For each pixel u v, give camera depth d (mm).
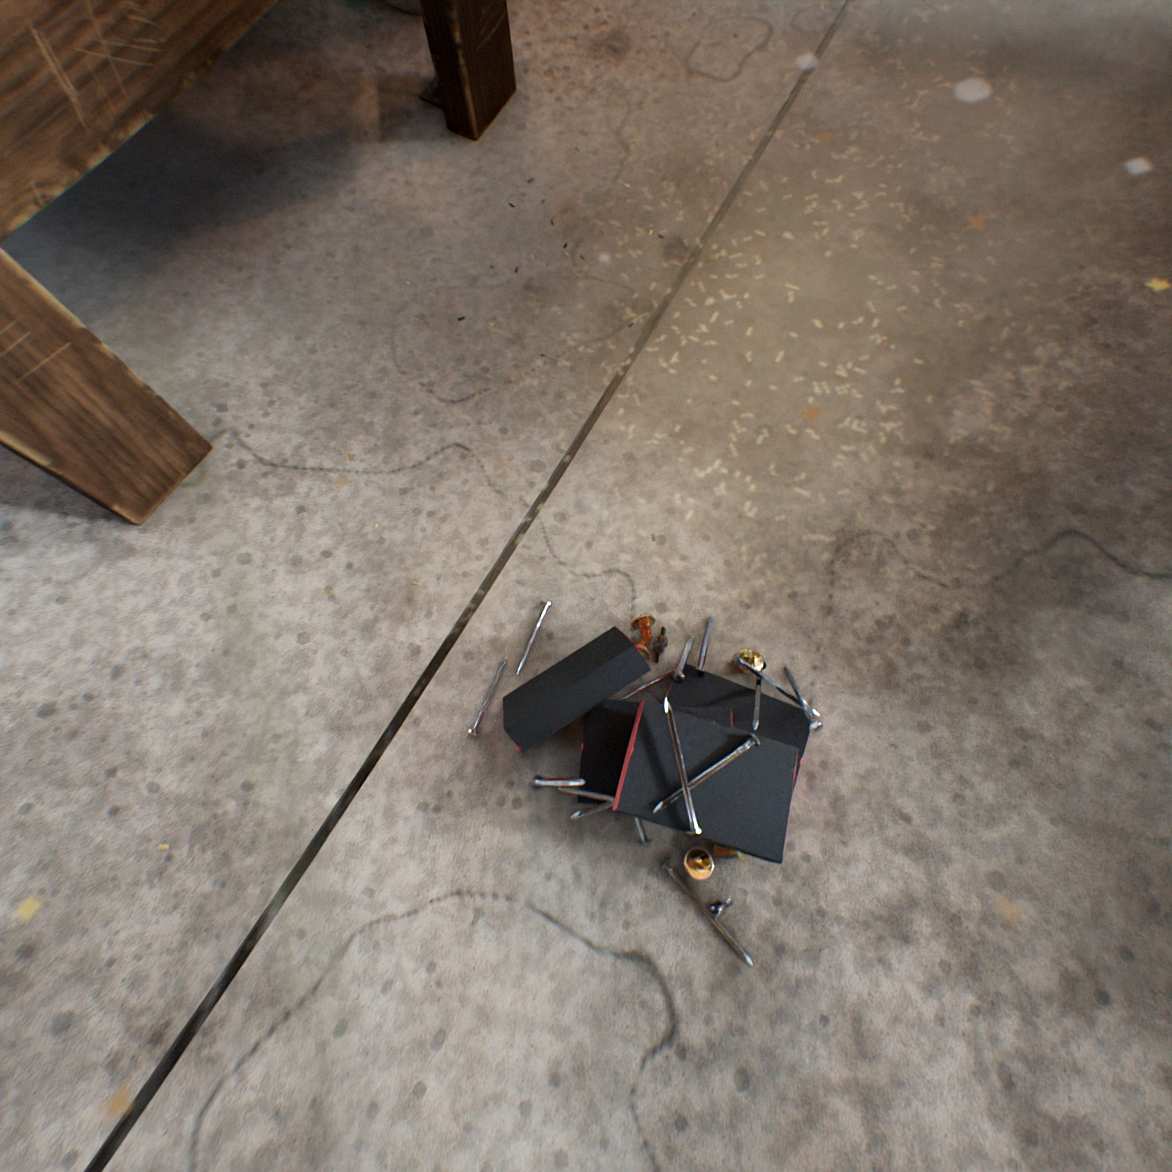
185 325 600
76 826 437
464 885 415
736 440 542
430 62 733
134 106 443
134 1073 387
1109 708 451
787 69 714
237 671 474
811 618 479
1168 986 393
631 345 585
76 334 426
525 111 704
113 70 427
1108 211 621
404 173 673
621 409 557
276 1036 389
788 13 746
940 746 442
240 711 462
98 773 449
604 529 513
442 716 457
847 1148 365
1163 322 572
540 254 629
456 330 595
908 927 402
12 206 410
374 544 512
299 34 749
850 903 407
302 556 509
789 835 422
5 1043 395
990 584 487
